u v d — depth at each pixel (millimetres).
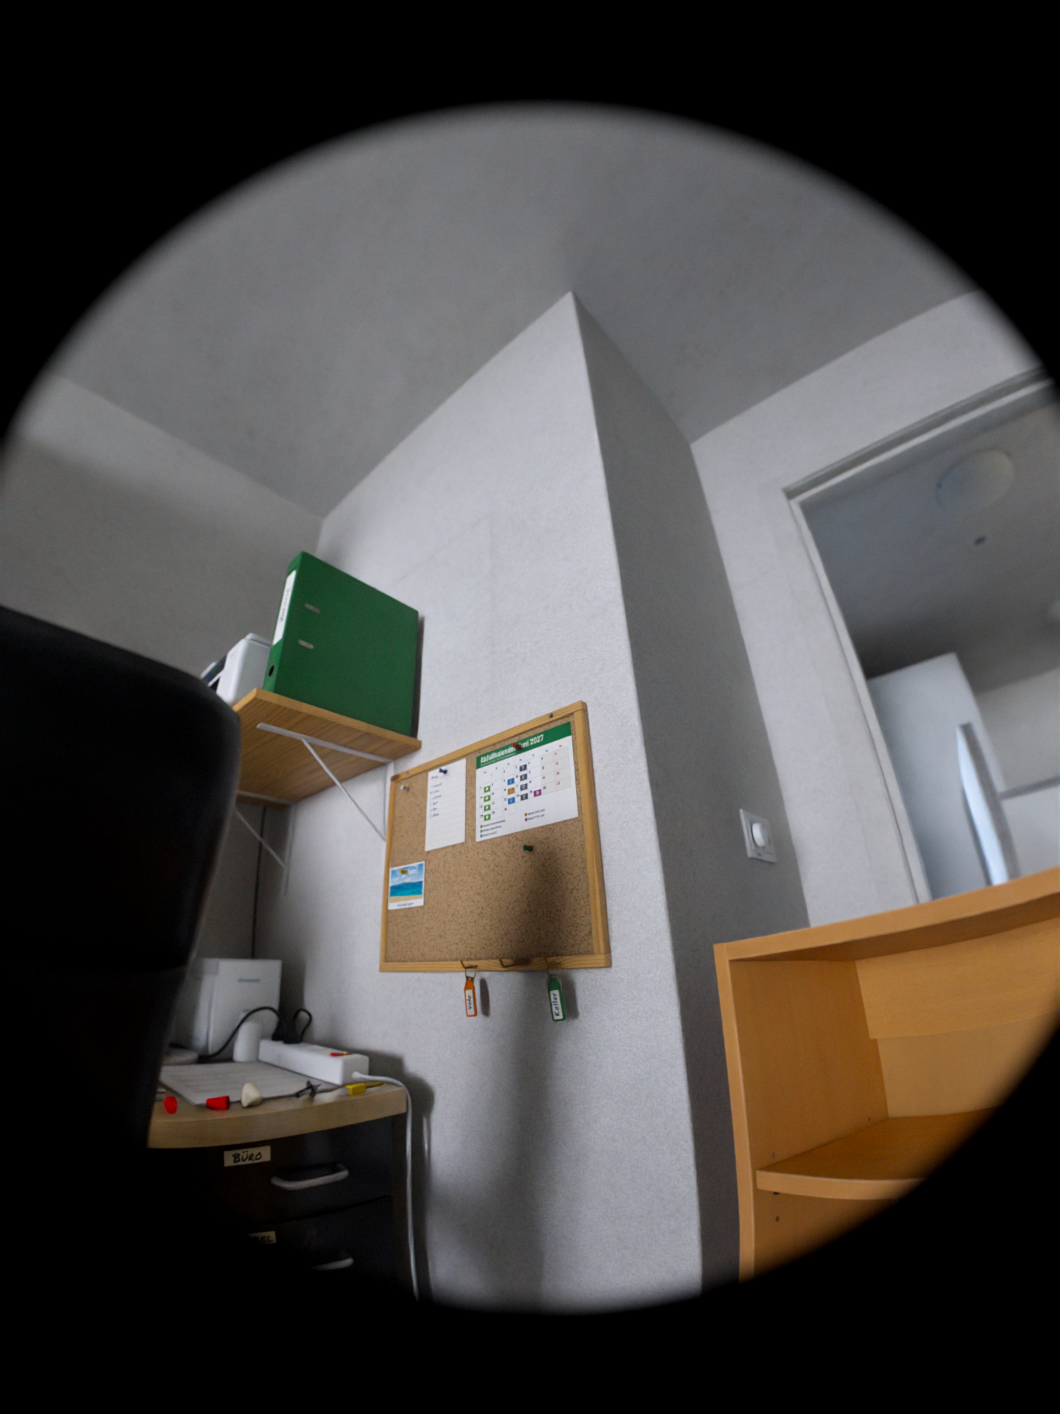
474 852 852
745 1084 477
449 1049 777
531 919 737
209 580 1510
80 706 304
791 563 1340
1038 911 391
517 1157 644
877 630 2823
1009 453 1706
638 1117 565
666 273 1222
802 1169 417
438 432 1487
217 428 1531
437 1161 723
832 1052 558
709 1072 589
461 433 1385
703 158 966
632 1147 557
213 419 1500
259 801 1338
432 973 850
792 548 1350
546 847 759
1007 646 3041
